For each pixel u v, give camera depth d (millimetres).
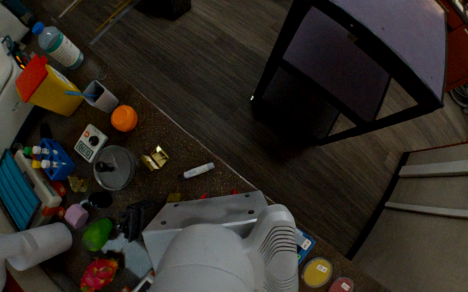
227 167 533
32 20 526
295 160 1457
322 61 843
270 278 143
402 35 455
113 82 551
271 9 1631
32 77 354
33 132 518
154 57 1517
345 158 1477
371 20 452
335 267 507
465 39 898
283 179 1435
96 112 536
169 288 90
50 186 478
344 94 827
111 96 491
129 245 493
